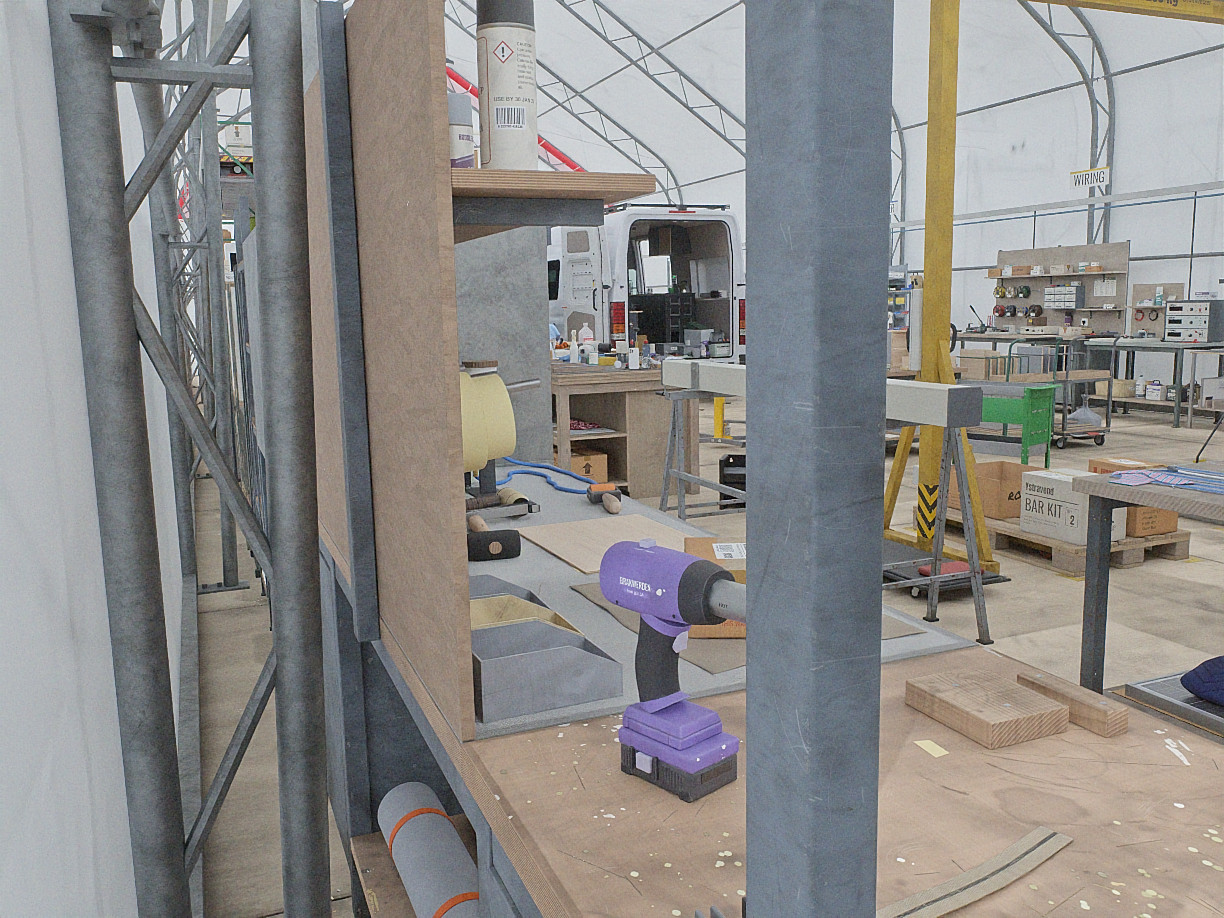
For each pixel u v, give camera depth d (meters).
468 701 1.106
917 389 3.622
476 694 1.175
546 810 0.956
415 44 1.054
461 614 1.090
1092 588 2.861
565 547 1.967
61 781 0.917
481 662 1.148
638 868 0.854
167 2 8.692
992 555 5.355
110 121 1.309
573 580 1.752
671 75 18.005
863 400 0.370
